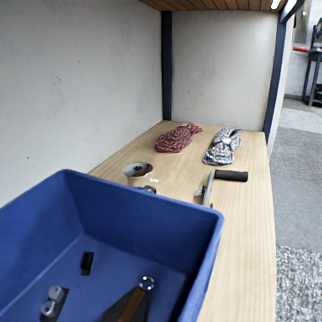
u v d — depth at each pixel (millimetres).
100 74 645
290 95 3384
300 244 629
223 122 1147
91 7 517
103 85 673
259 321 268
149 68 955
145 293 292
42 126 479
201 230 281
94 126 676
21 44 362
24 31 358
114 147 815
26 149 446
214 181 628
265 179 635
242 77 994
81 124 615
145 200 299
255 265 364
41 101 459
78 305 289
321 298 449
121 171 684
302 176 1021
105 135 744
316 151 1315
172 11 930
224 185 608
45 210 330
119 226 362
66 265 357
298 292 477
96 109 667
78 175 342
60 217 366
